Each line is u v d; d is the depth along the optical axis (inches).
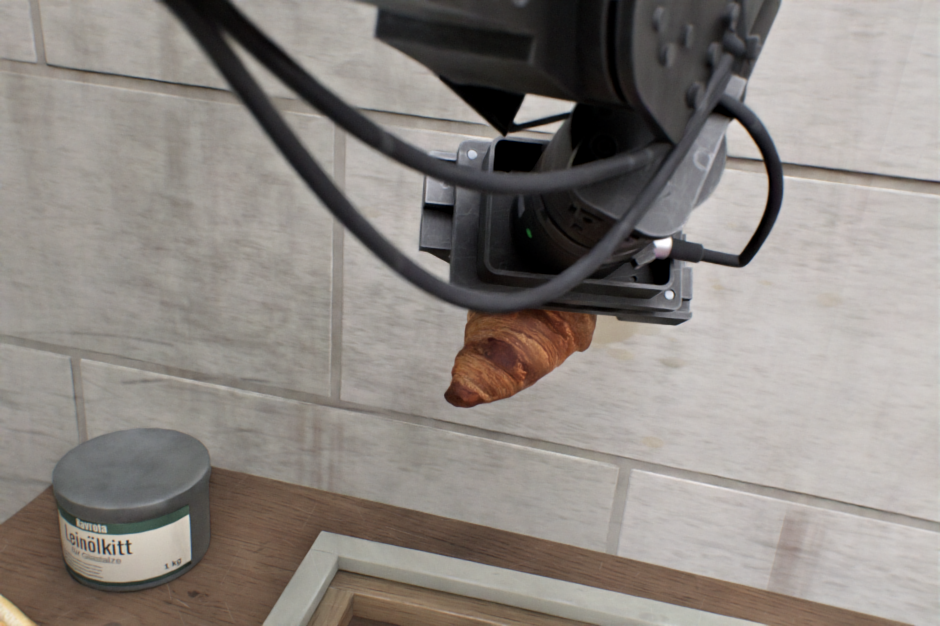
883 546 27.37
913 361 25.06
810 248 24.61
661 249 15.00
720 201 24.73
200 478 25.24
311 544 27.37
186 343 31.08
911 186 23.49
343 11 25.38
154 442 26.80
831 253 24.52
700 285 25.75
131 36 27.29
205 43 6.65
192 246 29.57
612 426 28.12
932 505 26.47
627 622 23.73
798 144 23.62
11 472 35.34
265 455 31.96
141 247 30.07
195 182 28.65
